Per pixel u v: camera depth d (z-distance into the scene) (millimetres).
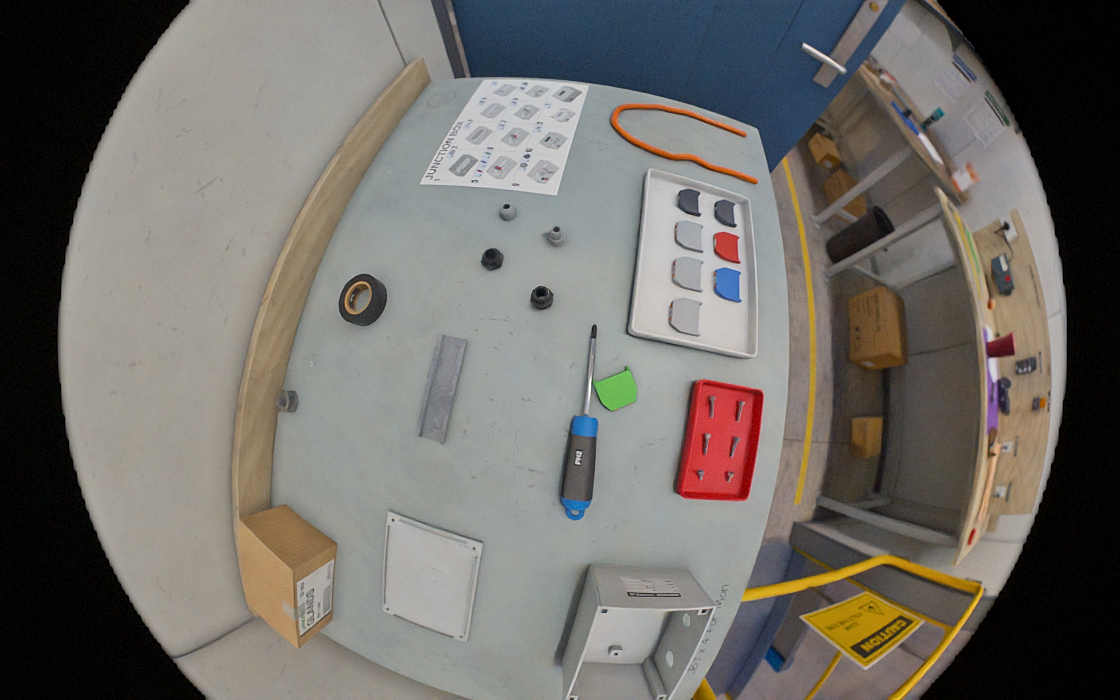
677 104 377
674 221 318
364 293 300
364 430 267
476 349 287
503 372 283
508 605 229
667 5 296
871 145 1117
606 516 253
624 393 273
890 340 892
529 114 362
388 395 276
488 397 277
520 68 502
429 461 262
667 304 296
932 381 764
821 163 1450
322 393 274
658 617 223
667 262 306
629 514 253
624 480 261
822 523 919
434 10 307
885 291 948
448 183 332
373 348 286
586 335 291
